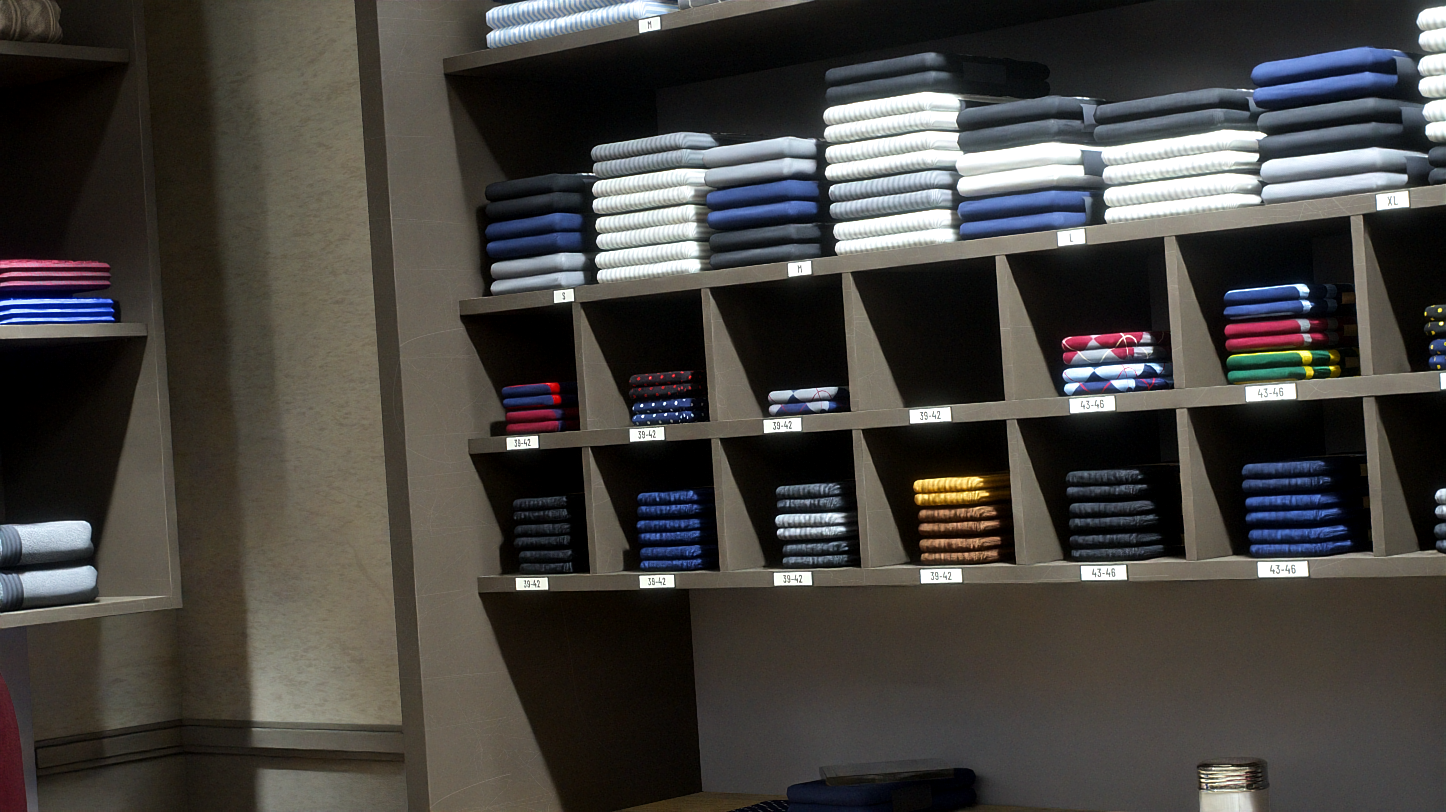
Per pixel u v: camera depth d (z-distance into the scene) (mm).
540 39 3057
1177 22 2942
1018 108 2672
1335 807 2855
